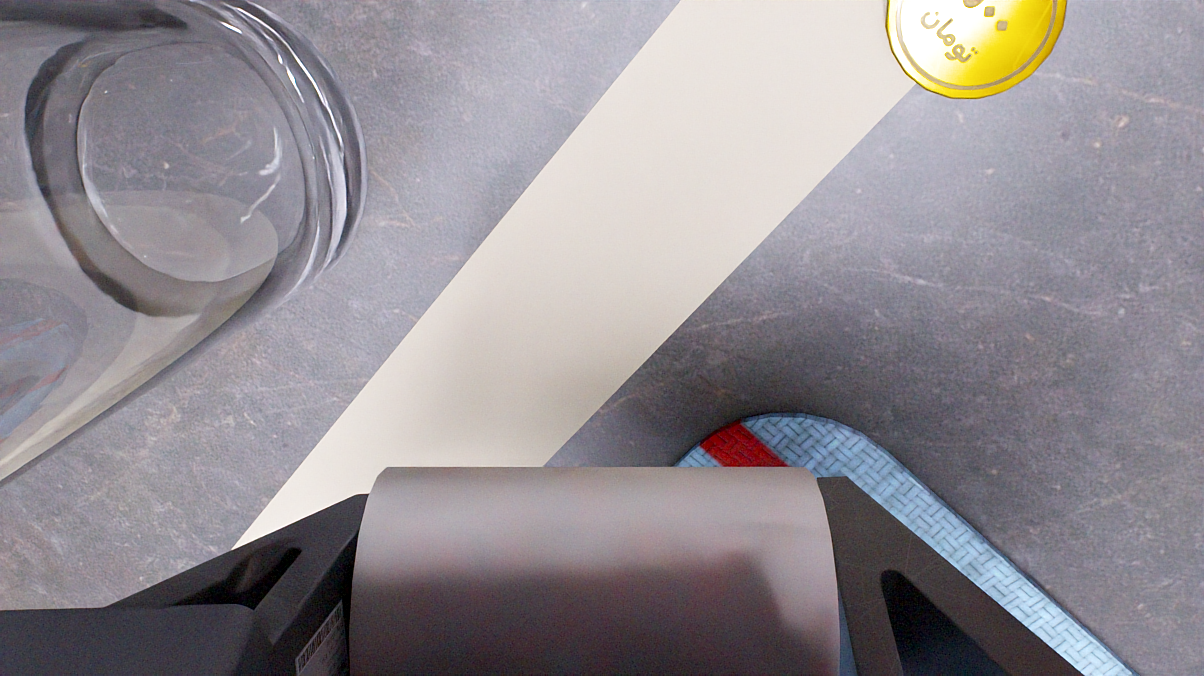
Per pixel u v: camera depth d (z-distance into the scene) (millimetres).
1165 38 143
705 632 116
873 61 152
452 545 120
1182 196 149
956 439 170
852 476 174
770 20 154
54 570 228
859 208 160
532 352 182
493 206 174
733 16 155
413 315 185
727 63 157
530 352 182
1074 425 164
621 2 158
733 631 116
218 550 215
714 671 116
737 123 160
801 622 116
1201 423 160
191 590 113
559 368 182
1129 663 176
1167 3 141
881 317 166
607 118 164
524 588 118
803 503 124
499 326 182
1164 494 165
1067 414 164
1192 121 146
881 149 157
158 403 205
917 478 173
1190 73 144
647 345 176
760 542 120
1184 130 146
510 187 172
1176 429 161
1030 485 169
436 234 179
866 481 174
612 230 171
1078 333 159
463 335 184
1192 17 141
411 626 117
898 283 163
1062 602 175
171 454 209
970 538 173
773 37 154
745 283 169
